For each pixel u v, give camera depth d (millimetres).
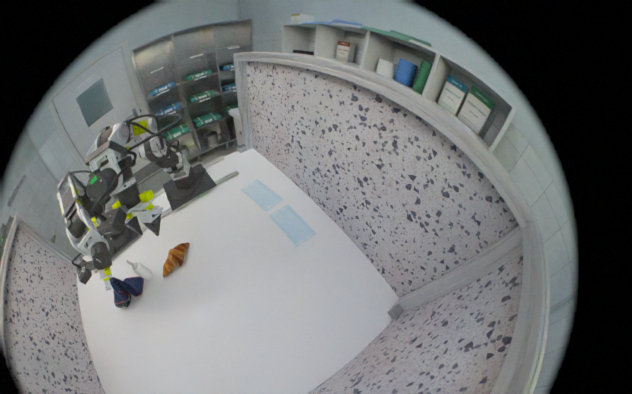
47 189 694
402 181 382
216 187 815
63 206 255
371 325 598
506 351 85
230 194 797
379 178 440
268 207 767
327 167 588
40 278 306
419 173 326
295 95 454
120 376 474
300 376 535
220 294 630
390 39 298
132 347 531
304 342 577
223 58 1167
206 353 552
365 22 282
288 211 761
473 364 128
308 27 517
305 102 450
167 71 960
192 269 661
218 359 547
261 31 754
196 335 572
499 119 198
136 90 927
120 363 497
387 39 306
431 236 390
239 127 1210
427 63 260
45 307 298
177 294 623
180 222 740
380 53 408
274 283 650
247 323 596
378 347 480
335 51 591
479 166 165
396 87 198
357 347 570
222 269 664
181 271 656
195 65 1086
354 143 431
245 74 514
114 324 556
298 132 580
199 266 666
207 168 873
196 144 1959
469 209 254
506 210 165
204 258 678
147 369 506
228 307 614
